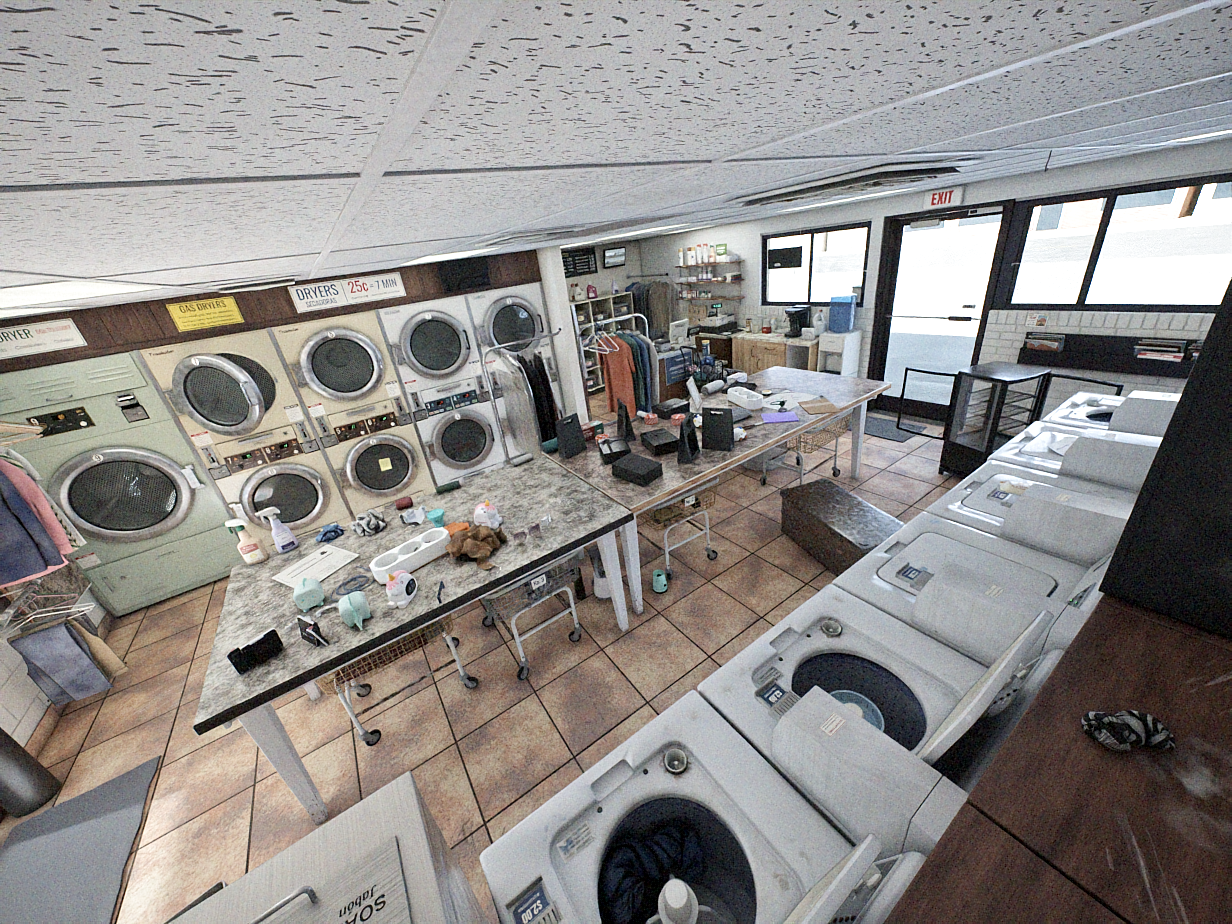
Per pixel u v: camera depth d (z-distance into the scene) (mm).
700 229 6445
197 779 2264
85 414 3158
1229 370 746
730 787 1092
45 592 2897
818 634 1490
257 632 1855
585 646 2702
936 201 4057
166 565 3641
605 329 7563
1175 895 562
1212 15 428
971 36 391
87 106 283
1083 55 500
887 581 1634
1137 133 1520
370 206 794
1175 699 770
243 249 1120
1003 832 640
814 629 1510
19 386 2948
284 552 2398
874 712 1338
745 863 1219
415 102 345
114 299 2502
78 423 3152
